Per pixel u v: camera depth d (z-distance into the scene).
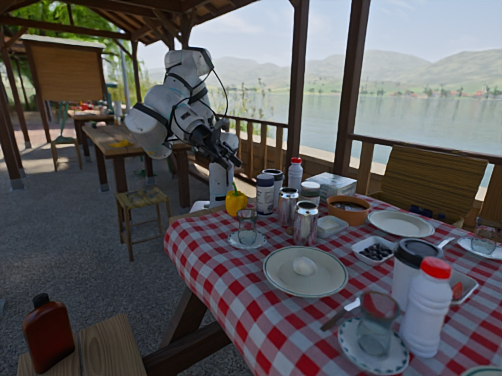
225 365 1.240
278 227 0.901
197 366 1.232
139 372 0.749
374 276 0.669
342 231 0.870
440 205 1.362
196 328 0.933
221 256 0.716
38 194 3.162
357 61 1.855
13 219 2.556
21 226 2.431
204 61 1.080
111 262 1.953
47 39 5.608
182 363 0.877
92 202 2.974
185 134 0.857
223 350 1.311
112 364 0.769
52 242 2.189
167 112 0.848
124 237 2.097
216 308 0.630
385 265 0.713
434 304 0.430
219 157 0.811
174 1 3.753
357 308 0.567
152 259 2.000
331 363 0.439
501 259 0.755
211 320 1.481
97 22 14.115
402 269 0.541
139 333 1.391
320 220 0.910
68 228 2.412
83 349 0.812
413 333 0.463
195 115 0.851
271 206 0.971
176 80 1.000
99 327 0.886
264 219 0.956
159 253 2.076
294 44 2.250
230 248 0.768
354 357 0.443
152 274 1.838
